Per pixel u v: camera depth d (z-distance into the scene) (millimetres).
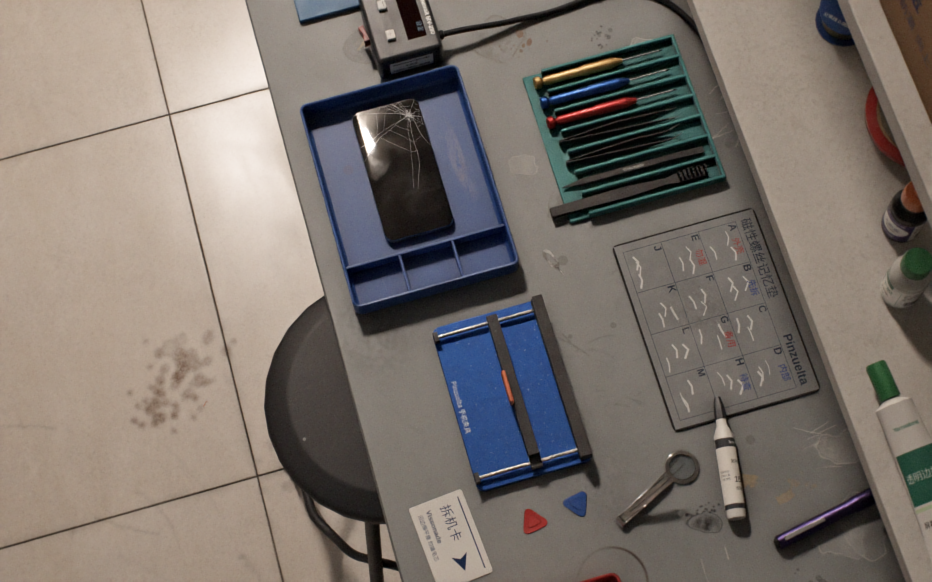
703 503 1560
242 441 2401
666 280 1636
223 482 2381
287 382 1907
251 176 2545
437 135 1697
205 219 2523
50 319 2476
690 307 1625
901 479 1208
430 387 1608
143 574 2339
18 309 2483
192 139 2570
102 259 2506
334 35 1744
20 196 2547
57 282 2496
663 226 1657
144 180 2549
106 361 2450
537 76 1715
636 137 1677
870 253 1269
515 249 1627
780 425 1583
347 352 1623
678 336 1615
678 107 1698
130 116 2588
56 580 2341
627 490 1567
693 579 1536
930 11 906
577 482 1571
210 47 2625
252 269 2492
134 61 2621
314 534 2351
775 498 1559
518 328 1617
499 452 1575
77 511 2374
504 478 1567
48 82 2613
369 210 1671
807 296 1259
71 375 2445
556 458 1571
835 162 1296
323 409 1894
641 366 1608
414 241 1658
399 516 1566
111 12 2652
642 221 1660
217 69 2611
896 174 1291
